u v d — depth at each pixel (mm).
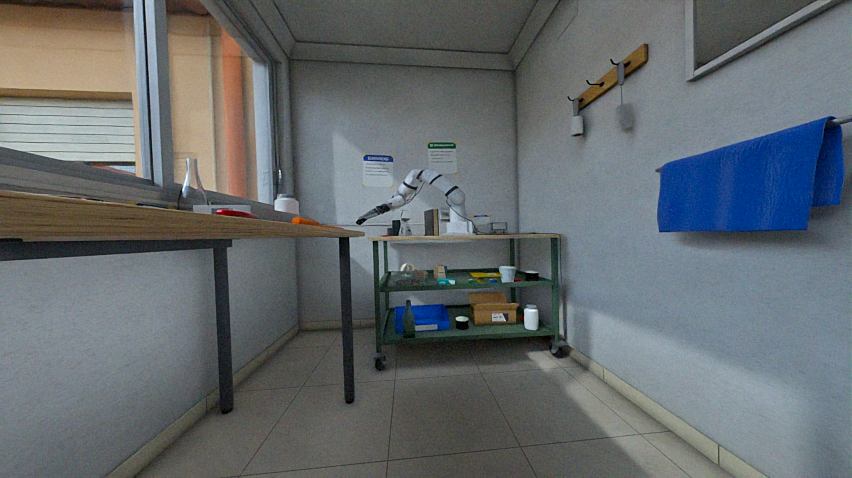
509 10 1418
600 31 1042
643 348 893
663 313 819
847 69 466
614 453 719
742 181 545
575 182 1224
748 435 620
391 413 898
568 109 1260
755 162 530
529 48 1625
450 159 1808
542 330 1336
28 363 500
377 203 1763
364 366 1227
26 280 501
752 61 592
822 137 445
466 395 991
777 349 566
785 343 554
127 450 668
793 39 529
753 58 590
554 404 930
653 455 711
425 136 1789
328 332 1676
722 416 671
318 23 1483
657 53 812
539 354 1319
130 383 680
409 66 1771
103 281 627
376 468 685
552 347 1292
